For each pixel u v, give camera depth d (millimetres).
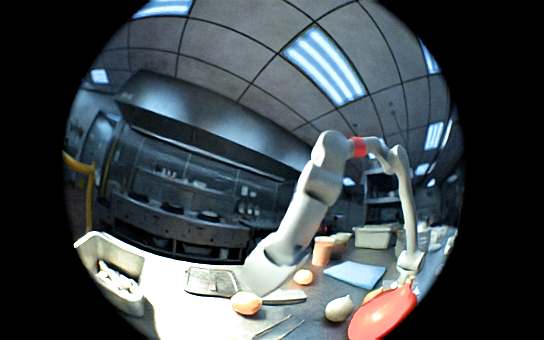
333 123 1967
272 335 90
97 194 900
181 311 98
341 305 125
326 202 199
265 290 145
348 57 788
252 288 156
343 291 228
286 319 143
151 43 550
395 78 644
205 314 120
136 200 1167
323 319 122
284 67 1199
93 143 1337
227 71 1333
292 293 243
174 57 963
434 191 1951
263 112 2114
